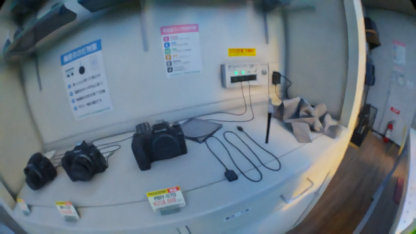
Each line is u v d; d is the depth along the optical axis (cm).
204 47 53.1
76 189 25.2
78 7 27.2
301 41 53.6
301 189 39.4
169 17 43.8
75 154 27.5
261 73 61.2
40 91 32.5
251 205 29.8
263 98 70.6
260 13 53.0
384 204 47.5
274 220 46.8
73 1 24.5
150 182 29.9
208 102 63.1
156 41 46.3
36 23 12.5
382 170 82.6
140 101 53.3
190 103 60.7
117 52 42.8
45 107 36.1
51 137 41.5
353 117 38.5
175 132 35.3
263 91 70.4
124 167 34.7
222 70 58.3
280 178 27.3
